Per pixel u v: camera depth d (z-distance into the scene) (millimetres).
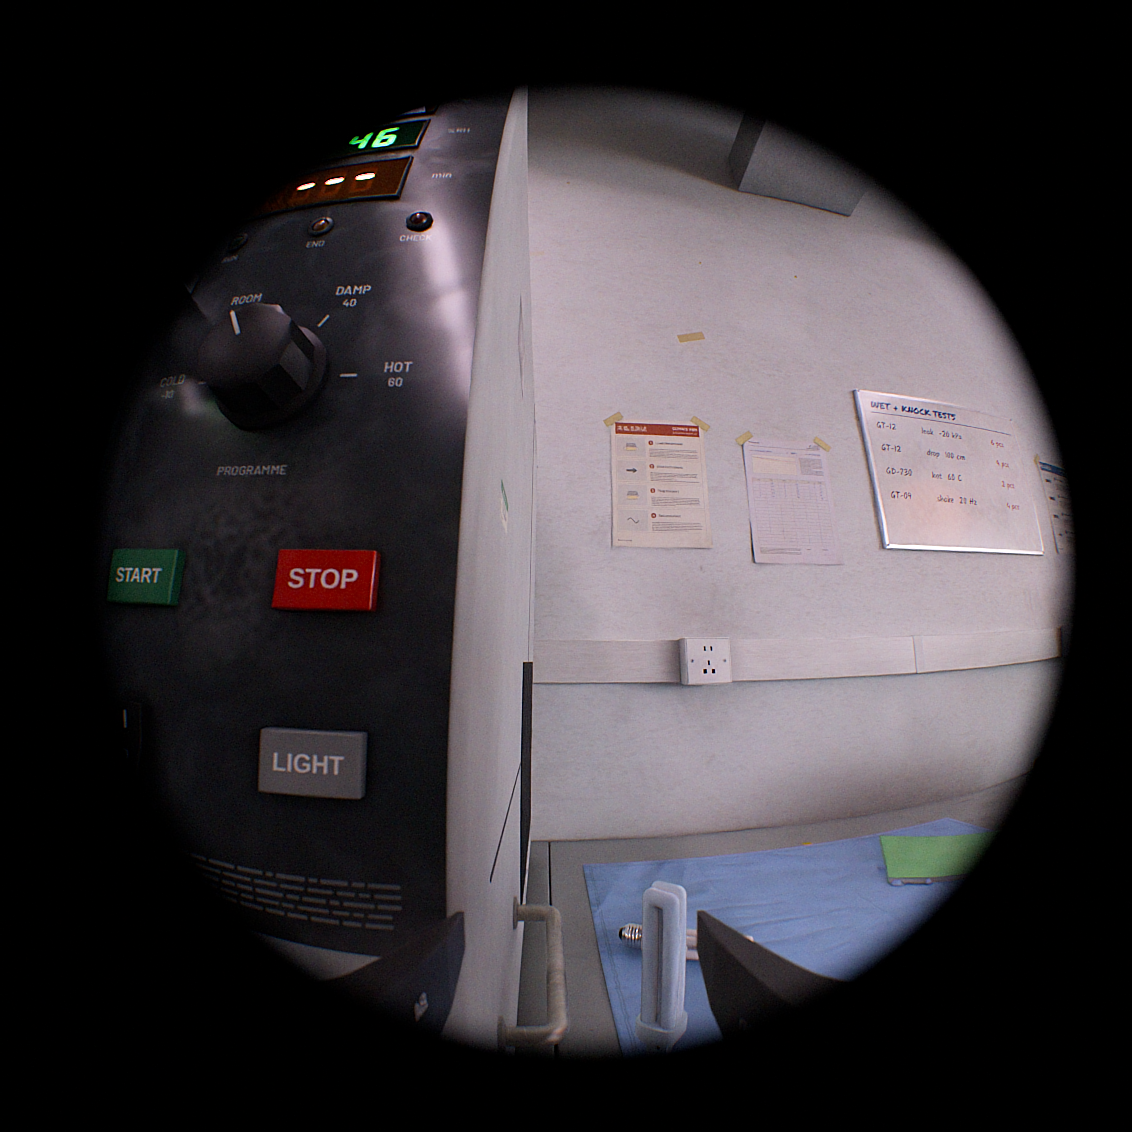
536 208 1059
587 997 343
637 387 957
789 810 790
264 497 135
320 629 128
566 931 457
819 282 1086
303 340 136
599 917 486
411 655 129
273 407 135
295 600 124
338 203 165
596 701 806
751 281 1061
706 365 986
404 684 127
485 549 162
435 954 74
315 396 142
